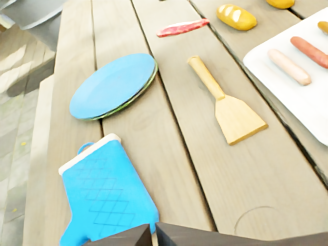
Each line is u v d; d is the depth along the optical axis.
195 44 0.917
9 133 3.067
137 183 0.665
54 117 1.045
